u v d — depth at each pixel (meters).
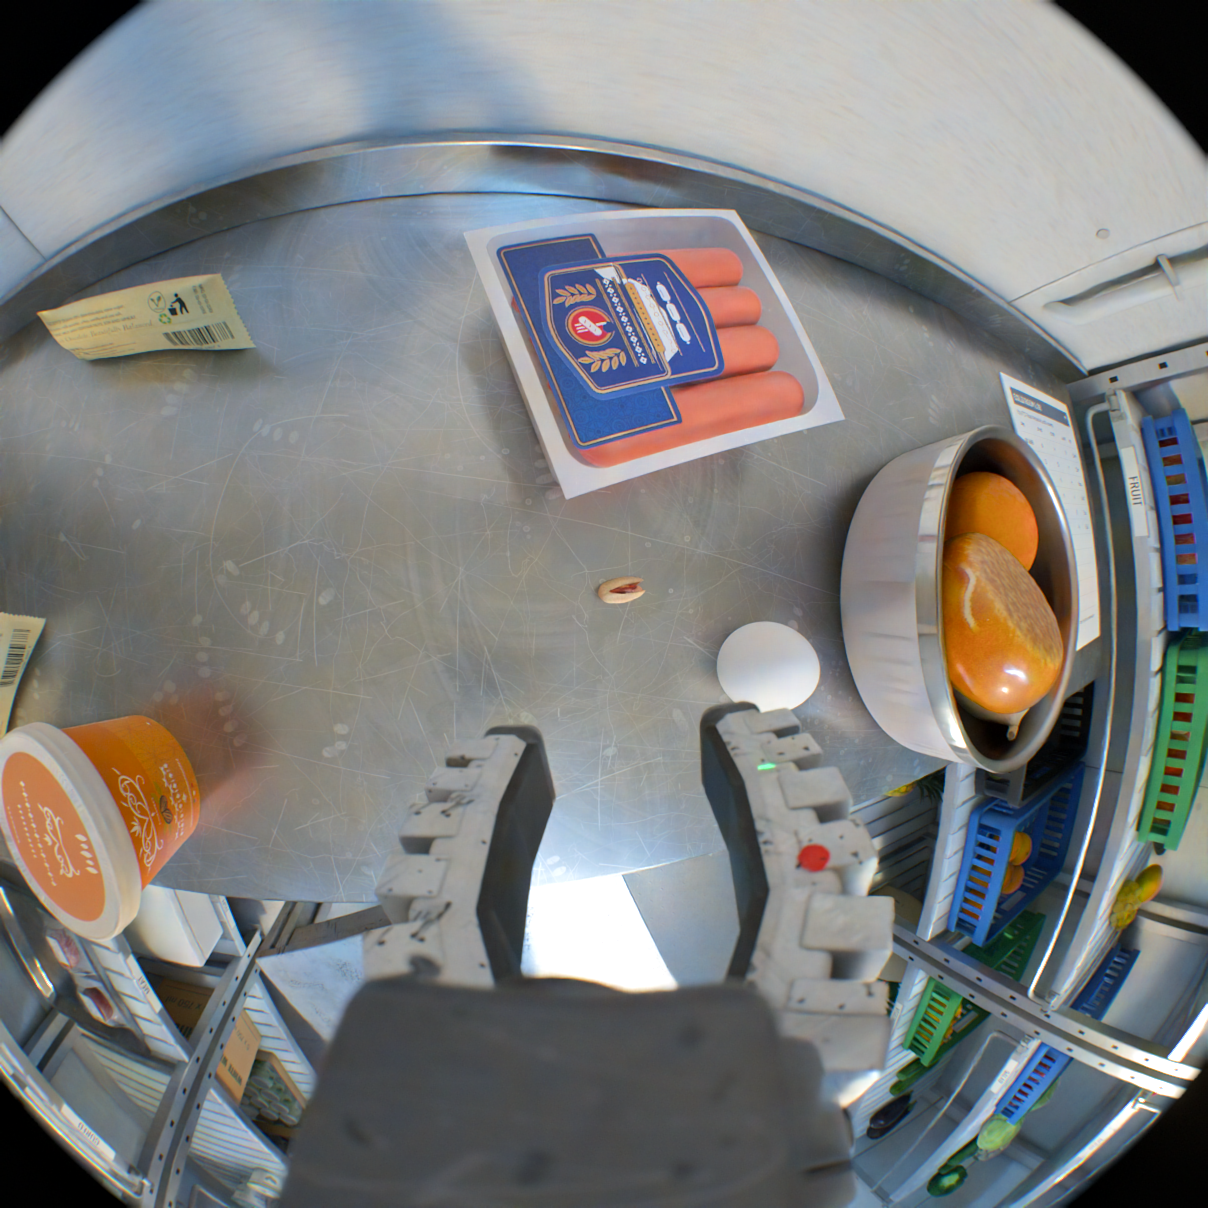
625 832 0.241
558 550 0.234
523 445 0.230
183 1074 0.312
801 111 0.164
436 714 0.219
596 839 0.237
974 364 0.331
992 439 0.217
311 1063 0.872
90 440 0.164
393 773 0.213
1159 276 0.126
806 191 0.242
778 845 0.067
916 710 0.216
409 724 0.216
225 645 0.193
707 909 1.183
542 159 0.200
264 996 0.746
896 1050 0.722
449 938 0.057
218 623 0.192
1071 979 0.340
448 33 0.104
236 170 0.142
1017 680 0.168
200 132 0.103
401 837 0.078
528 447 0.231
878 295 0.298
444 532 0.221
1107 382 0.354
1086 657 0.390
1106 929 0.374
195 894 0.670
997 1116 0.351
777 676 0.204
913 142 0.161
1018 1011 0.425
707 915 1.183
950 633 0.189
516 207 0.229
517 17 0.101
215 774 0.189
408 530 0.217
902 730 0.239
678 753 0.248
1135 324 0.232
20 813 0.078
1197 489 0.255
